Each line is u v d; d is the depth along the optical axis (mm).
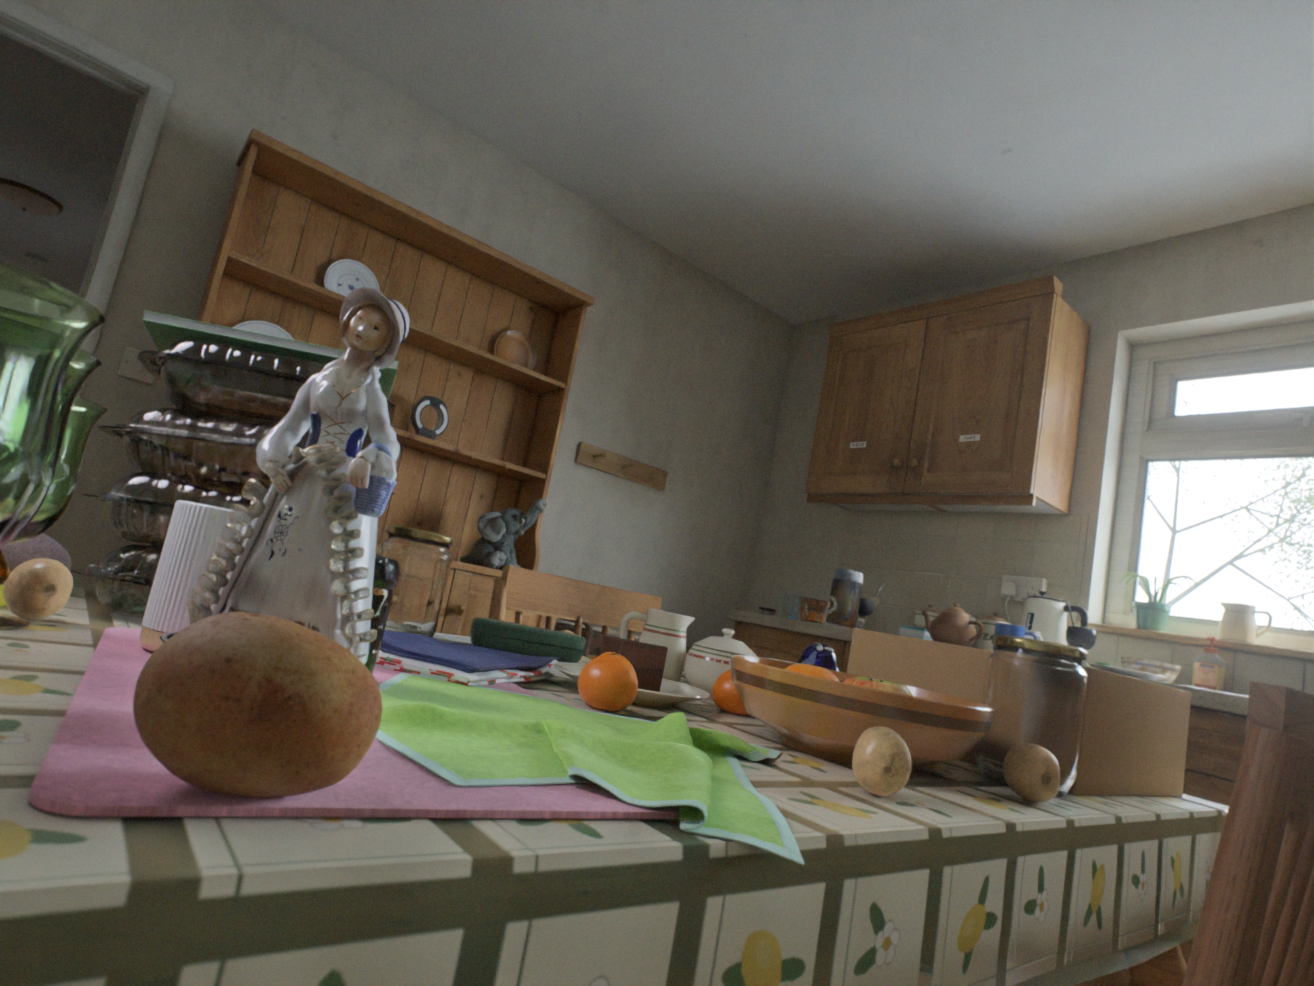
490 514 2474
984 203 2535
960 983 466
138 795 252
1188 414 2509
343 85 2431
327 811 275
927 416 2735
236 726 246
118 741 305
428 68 2402
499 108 2537
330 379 367
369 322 370
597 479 3088
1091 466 2549
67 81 2897
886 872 433
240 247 2220
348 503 352
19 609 556
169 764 250
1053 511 2564
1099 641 2398
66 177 3768
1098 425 2561
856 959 400
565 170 2837
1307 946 600
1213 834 806
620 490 3163
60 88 2957
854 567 3203
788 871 378
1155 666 1985
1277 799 446
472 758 387
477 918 270
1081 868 588
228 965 213
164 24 2125
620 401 3155
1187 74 1870
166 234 2134
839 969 390
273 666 254
